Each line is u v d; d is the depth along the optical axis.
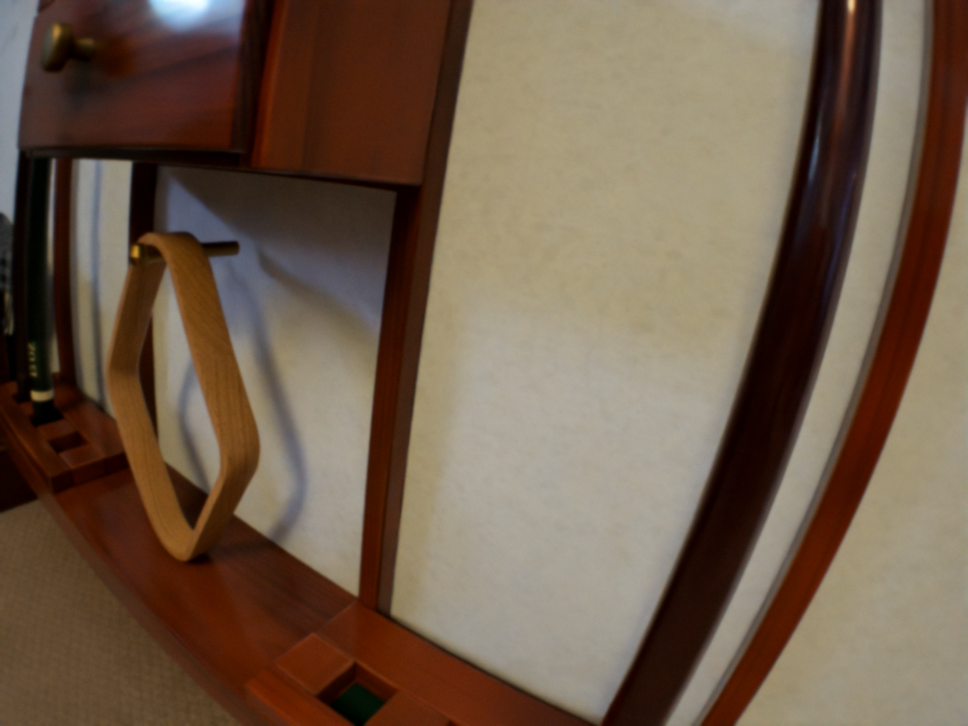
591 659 0.331
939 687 0.215
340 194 0.357
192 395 0.502
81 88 0.258
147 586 0.382
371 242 0.352
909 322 0.192
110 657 0.519
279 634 0.374
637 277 0.272
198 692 0.517
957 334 0.196
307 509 0.442
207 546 0.412
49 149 0.304
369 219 0.349
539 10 0.265
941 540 0.212
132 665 0.521
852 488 0.216
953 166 0.168
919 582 0.220
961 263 0.190
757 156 0.230
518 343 0.313
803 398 0.161
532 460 0.324
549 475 0.320
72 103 0.268
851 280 0.219
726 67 0.227
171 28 0.202
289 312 0.404
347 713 0.319
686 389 0.270
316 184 0.367
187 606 0.375
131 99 0.227
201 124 0.199
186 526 0.448
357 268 0.362
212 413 0.335
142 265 0.332
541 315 0.303
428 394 0.353
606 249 0.277
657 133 0.251
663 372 0.275
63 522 0.448
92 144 0.257
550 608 0.339
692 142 0.244
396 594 0.409
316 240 0.376
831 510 0.222
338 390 0.393
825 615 0.250
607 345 0.287
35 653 0.476
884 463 0.224
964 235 0.186
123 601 0.394
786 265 0.157
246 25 0.179
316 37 0.200
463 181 0.310
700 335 0.261
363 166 0.252
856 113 0.135
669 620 0.192
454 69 0.288
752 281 0.243
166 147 0.217
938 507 0.211
